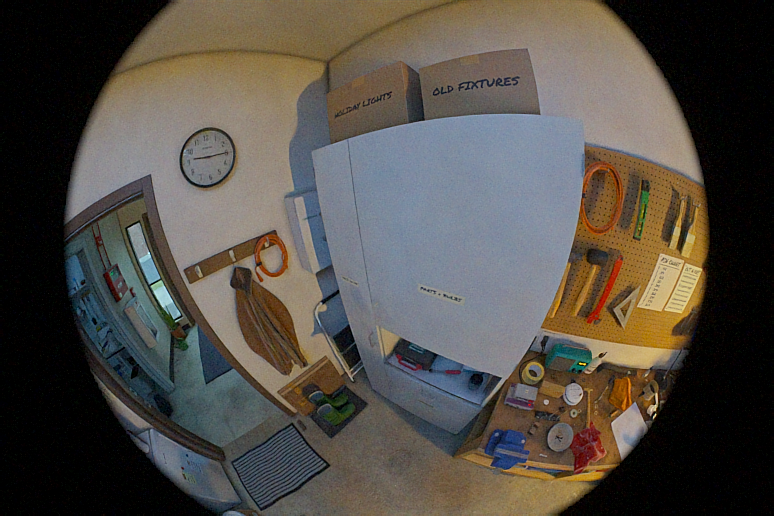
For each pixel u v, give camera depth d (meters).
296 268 1.129
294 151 0.969
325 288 1.342
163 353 1.087
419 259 0.548
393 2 0.403
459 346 0.569
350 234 0.711
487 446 0.386
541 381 0.581
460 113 0.400
